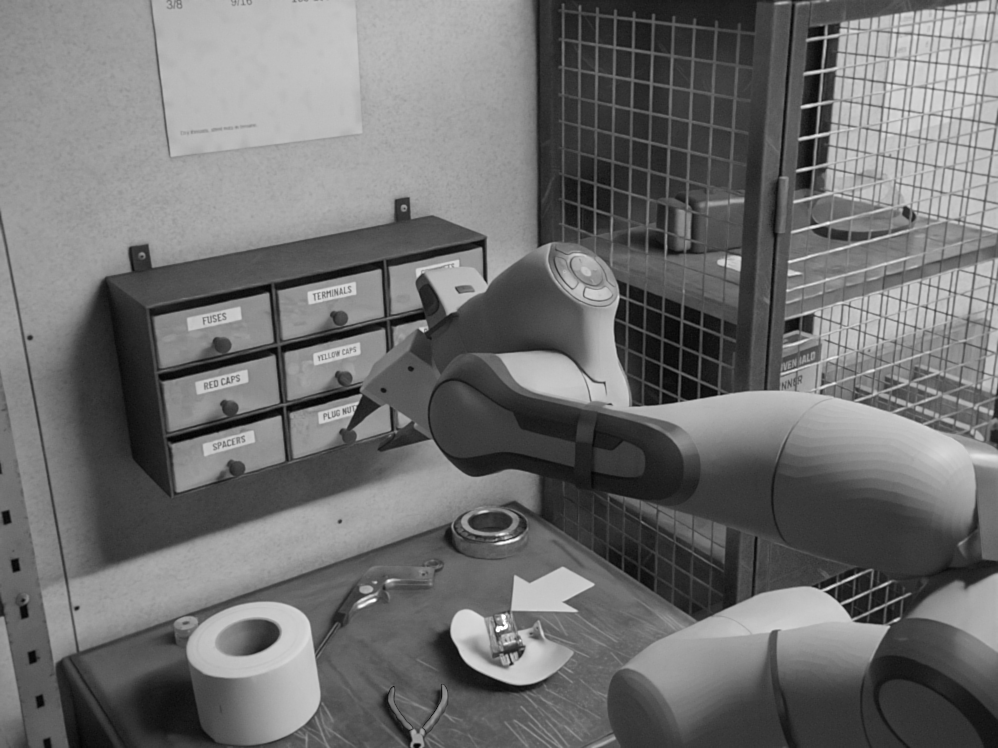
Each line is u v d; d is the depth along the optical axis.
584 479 0.911
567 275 1.020
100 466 1.707
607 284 1.042
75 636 1.768
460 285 1.156
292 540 1.919
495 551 1.947
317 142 1.736
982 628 0.760
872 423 0.822
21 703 1.240
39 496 1.672
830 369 2.480
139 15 1.553
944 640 0.758
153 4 1.556
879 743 0.906
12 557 1.187
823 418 0.839
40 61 1.507
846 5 1.542
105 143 1.577
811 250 1.928
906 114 2.400
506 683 1.659
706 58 2.058
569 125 1.945
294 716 1.569
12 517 1.175
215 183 1.672
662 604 1.824
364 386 1.219
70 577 1.734
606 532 2.276
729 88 2.107
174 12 1.572
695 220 1.900
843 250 1.922
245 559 1.882
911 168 2.461
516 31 1.861
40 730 1.260
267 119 1.682
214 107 1.637
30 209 1.552
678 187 2.112
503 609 1.822
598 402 0.924
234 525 1.853
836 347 2.507
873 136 2.371
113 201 1.604
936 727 0.755
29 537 1.190
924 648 0.760
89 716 1.701
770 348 1.664
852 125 2.329
